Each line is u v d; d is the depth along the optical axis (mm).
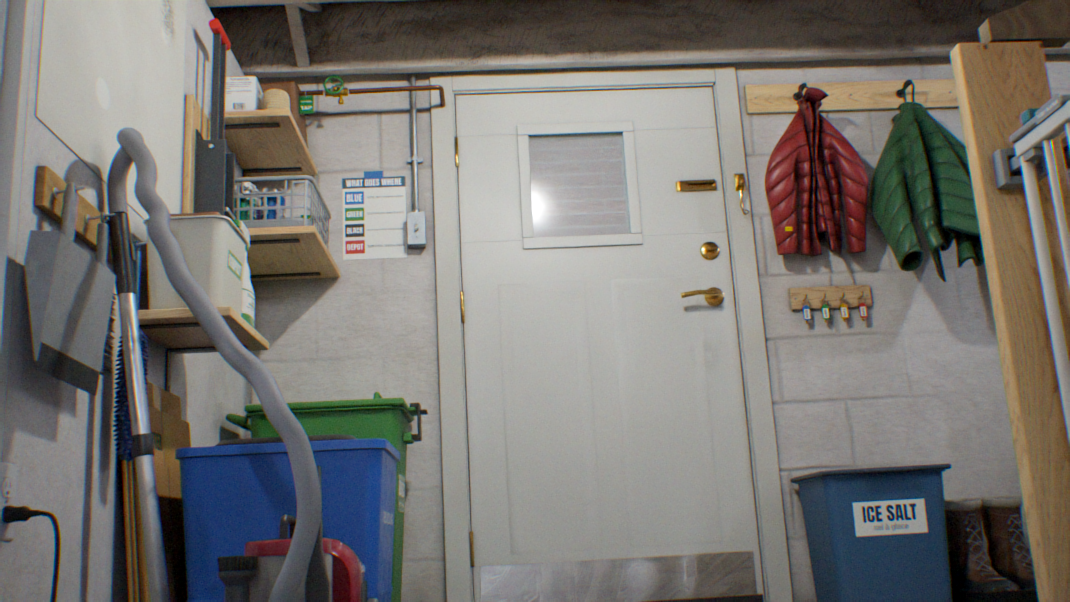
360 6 3335
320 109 3354
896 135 3265
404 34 3314
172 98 2484
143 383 1909
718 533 3072
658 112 3397
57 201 1745
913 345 3239
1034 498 1558
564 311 3222
